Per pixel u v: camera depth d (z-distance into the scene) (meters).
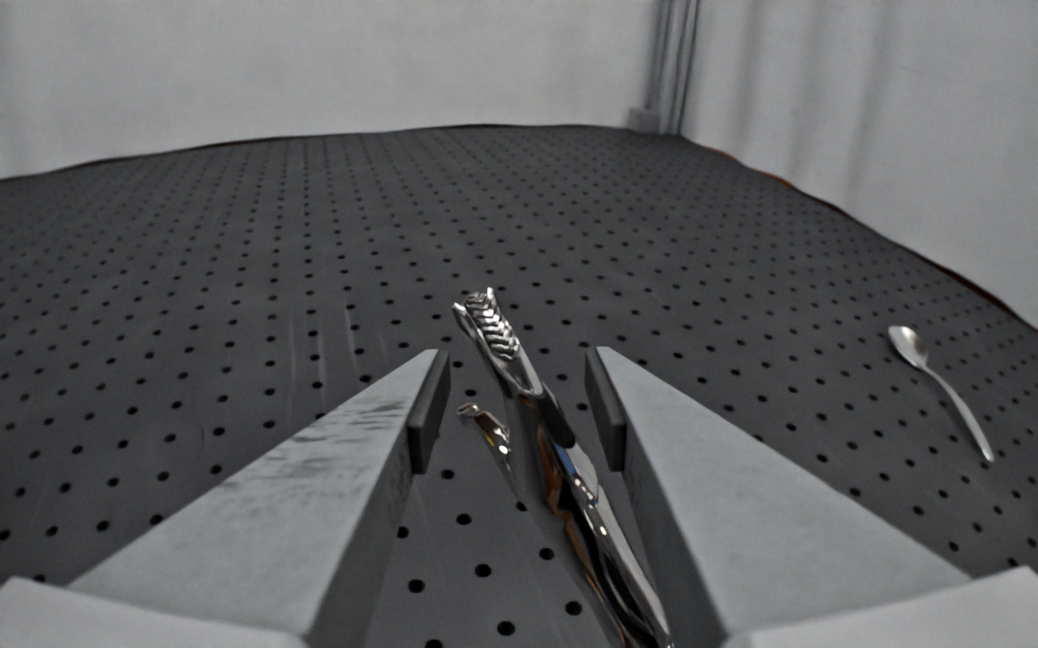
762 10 0.654
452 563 0.194
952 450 0.252
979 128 0.424
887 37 0.494
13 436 0.215
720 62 0.763
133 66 0.596
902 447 0.255
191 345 0.296
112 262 0.381
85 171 0.603
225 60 0.652
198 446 0.230
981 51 0.399
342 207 0.493
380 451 0.062
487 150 0.692
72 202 0.501
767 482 0.052
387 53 0.708
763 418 0.274
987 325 0.388
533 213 0.503
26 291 0.335
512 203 0.523
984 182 0.435
